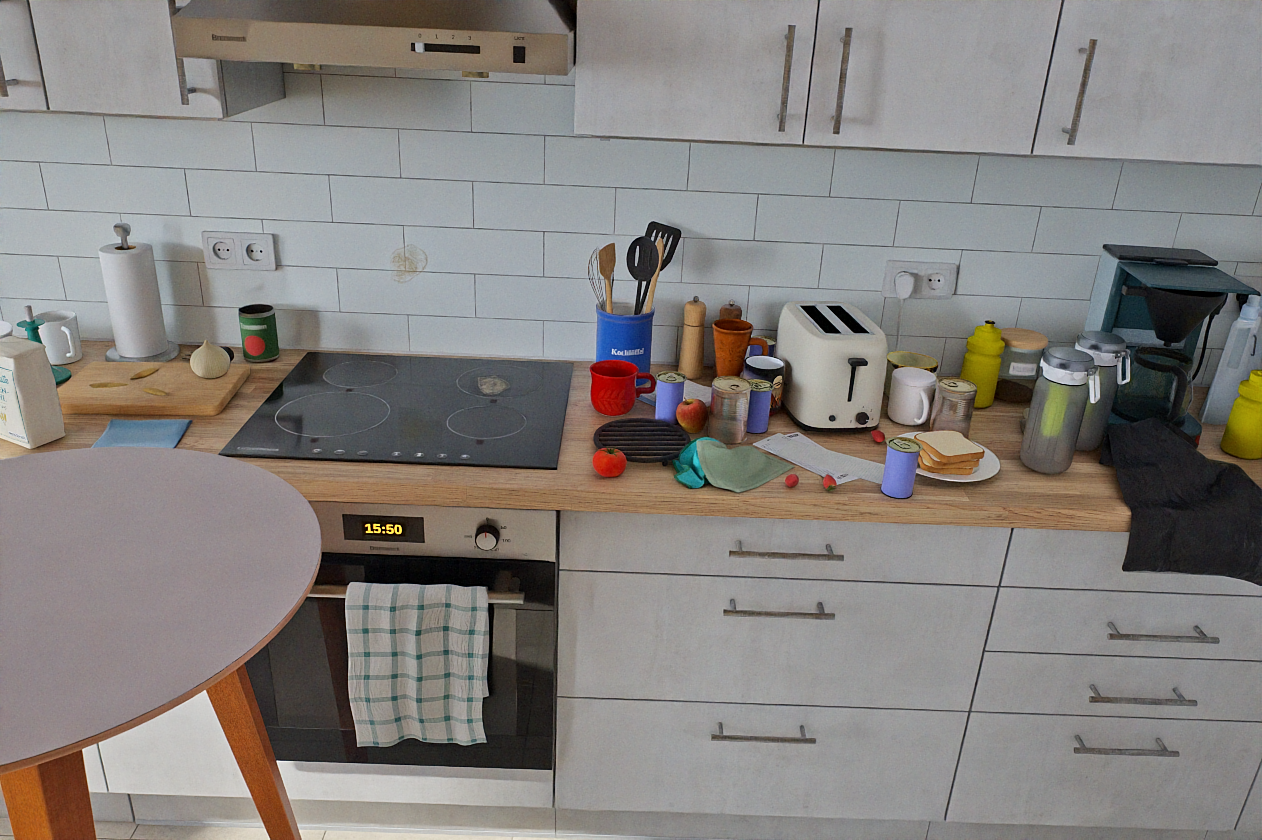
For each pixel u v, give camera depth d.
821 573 1.752
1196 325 1.832
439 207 2.060
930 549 1.731
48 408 1.691
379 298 2.141
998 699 1.867
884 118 1.673
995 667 1.836
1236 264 2.107
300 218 2.070
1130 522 1.662
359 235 2.084
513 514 1.674
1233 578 1.755
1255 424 1.835
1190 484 1.711
